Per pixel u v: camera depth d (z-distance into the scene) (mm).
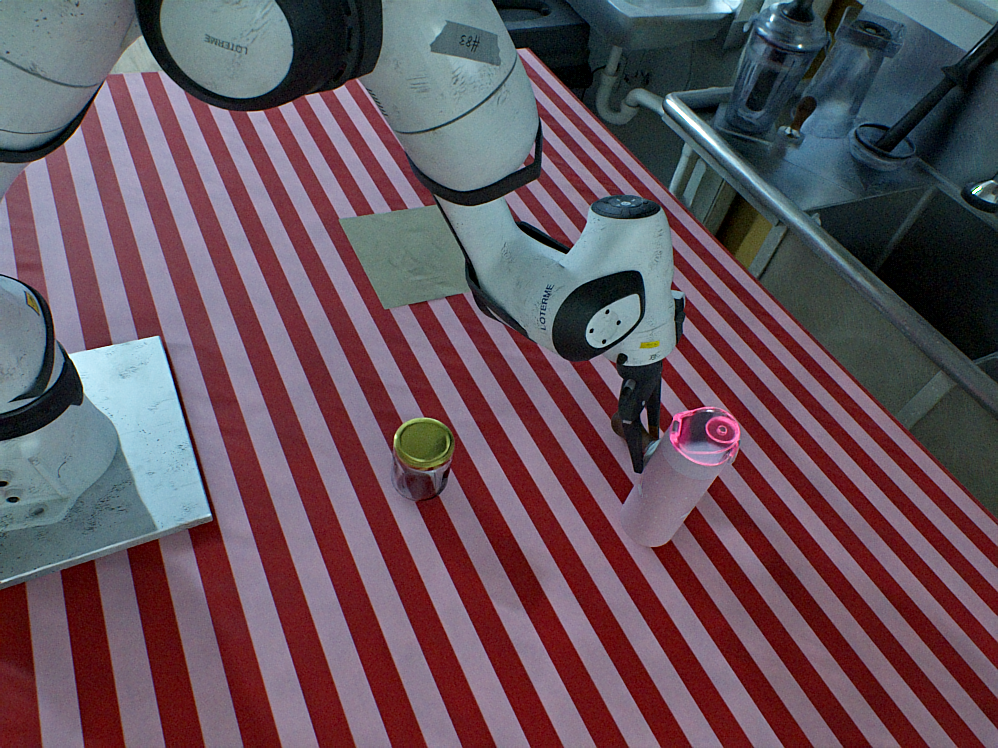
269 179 1186
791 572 859
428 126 490
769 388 1062
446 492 849
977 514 970
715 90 1526
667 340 758
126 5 431
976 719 778
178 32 375
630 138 2493
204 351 926
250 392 896
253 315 981
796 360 1114
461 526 822
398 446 777
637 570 824
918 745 748
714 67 2076
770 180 1388
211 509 784
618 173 1387
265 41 382
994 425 1080
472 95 478
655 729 712
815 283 1307
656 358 763
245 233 1088
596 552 830
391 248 1123
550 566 809
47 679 651
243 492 804
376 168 1259
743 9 1855
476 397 953
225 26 372
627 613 787
